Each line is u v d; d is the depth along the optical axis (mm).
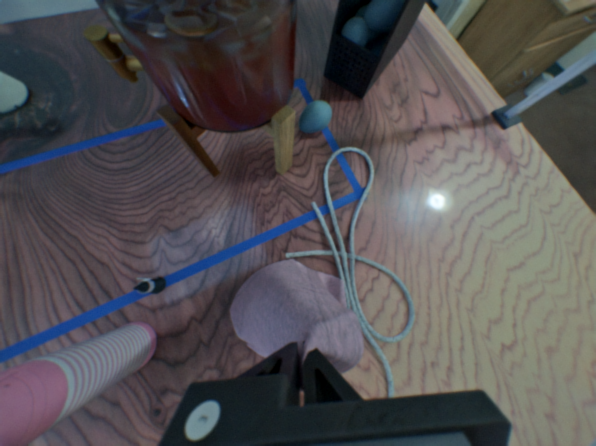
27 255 335
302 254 374
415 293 384
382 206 424
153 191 384
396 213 423
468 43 1280
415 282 390
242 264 366
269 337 152
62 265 337
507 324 387
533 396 358
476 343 372
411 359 354
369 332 358
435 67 547
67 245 345
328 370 87
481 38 1215
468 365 361
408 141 474
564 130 1787
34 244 340
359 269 385
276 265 334
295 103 470
